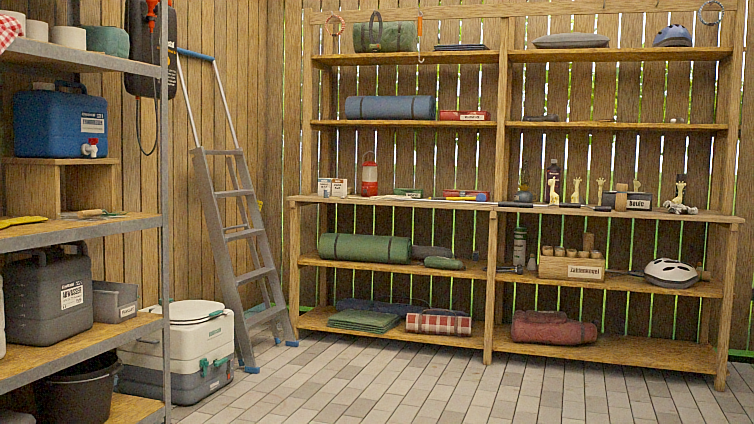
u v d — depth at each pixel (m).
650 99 3.474
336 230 4.113
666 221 3.502
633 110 3.504
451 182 3.855
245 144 3.959
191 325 2.705
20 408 2.387
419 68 3.856
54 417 2.164
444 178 3.866
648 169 3.508
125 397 2.524
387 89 3.929
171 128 3.220
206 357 2.769
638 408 2.784
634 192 3.263
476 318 3.880
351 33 3.969
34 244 1.816
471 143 3.799
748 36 3.297
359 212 4.054
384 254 3.555
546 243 3.712
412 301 3.996
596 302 3.654
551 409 2.763
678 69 3.417
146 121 3.030
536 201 3.709
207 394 2.792
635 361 3.128
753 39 3.291
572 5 3.191
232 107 3.786
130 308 2.371
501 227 3.715
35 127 2.142
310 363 3.302
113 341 2.162
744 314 3.418
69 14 2.459
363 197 3.691
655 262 3.156
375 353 3.495
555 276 3.246
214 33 3.559
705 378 3.180
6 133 2.270
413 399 2.848
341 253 3.623
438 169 3.872
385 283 4.041
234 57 3.776
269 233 4.263
